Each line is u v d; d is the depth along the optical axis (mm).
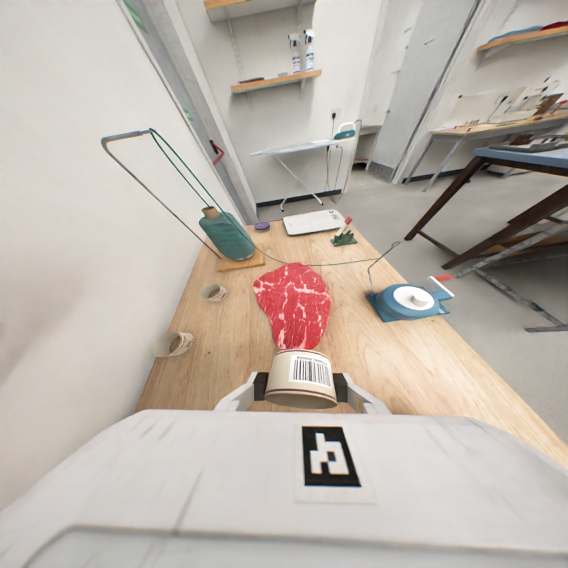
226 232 307
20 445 146
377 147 2704
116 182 307
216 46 1231
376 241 1610
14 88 204
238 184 1705
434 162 2328
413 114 1962
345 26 1224
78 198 240
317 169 2201
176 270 403
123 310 260
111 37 397
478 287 1103
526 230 1442
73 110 266
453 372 207
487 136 1691
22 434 148
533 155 687
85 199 249
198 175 687
